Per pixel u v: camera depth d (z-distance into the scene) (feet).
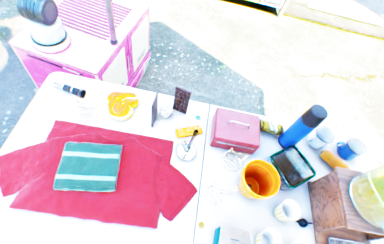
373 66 9.170
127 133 3.160
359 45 9.783
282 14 9.684
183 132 3.294
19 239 2.368
